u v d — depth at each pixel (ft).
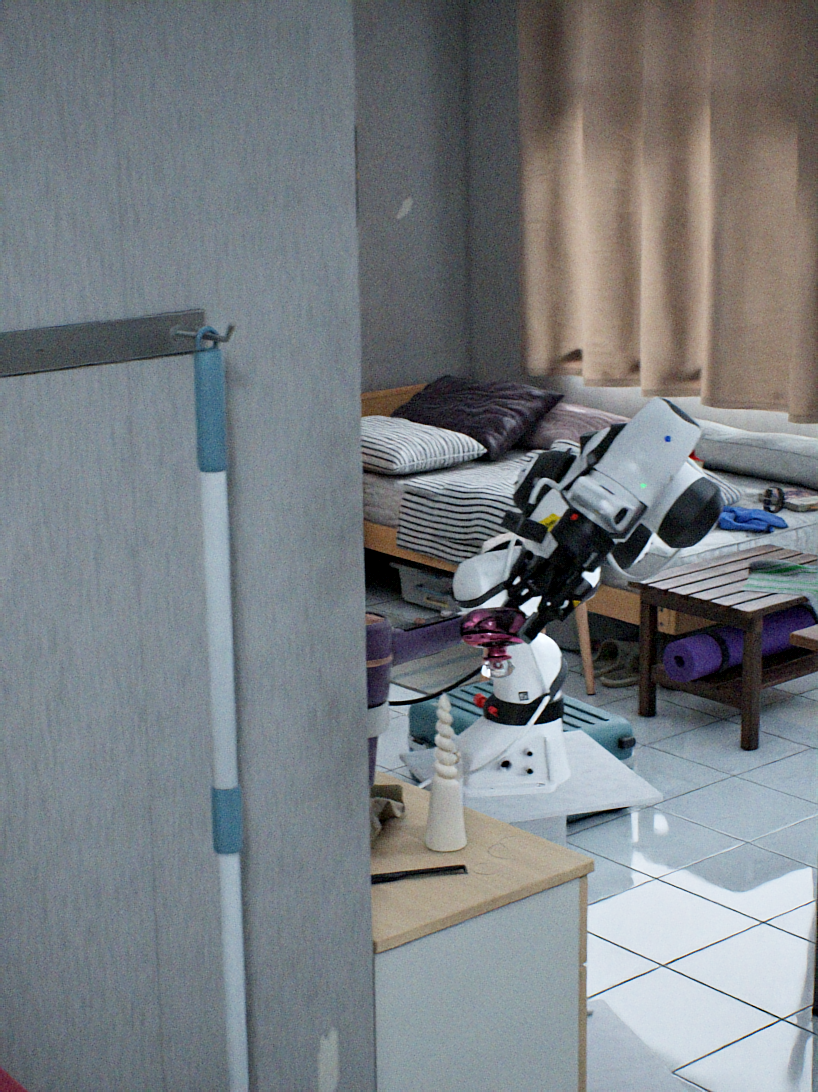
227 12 6.545
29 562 6.444
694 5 21.086
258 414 6.918
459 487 20.344
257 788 7.215
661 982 12.920
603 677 18.750
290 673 7.217
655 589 17.325
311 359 7.021
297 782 7.331
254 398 6.895
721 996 12.722
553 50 22.590
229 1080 7.119
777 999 12.672
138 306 6.531
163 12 6.393
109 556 6.634
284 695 7.217
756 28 20.349
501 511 19.805
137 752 6.850
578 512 8.216
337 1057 7.709
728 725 17.627
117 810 6.840
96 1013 6.939
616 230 22.281
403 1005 7.979
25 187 6.194
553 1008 8.558
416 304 24.491
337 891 7.554
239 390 6.848
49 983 6.791
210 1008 7.261
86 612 6.616
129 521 6.659
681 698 18.352
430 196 24.324
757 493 20.457
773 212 20.706
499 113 24.018
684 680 17.161
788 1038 12.184
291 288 6.910
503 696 10.932
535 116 22.779
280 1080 7.542
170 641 6.854
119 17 6.296
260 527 7.011
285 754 7.270
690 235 21.669
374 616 8.094
